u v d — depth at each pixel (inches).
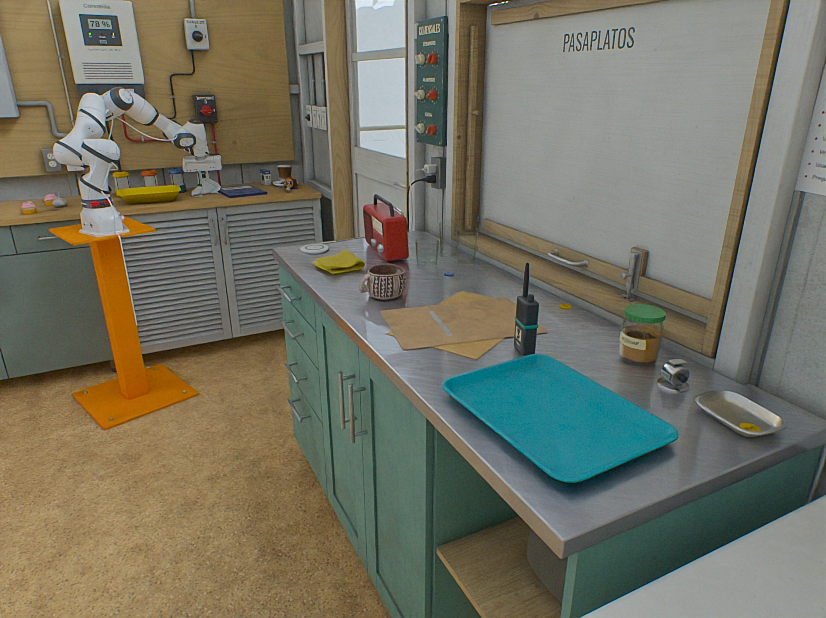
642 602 28.23
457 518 49.52
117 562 74.17
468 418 40.74
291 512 82.74
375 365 53.30
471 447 37.56
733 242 44.23
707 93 48.40
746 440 38.22
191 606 67.95
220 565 73.69
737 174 43.04
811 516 33.79
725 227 48.96
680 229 53.02
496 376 46.01
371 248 82.16
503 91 73.31
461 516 49.67
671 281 54.89
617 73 56.55
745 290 44.30
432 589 51.55
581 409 41.62
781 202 41.51
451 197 82.13
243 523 80.69
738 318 45.21
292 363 82.77
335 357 65.87
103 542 77.39
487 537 50.52
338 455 71.82
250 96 133.43
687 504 34.75
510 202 75.92
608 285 62.44
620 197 58.84
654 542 34.47
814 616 27.48
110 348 119.13
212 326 127.48
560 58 63.23
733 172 47.50
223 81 129.90
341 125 123.25
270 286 130.54
